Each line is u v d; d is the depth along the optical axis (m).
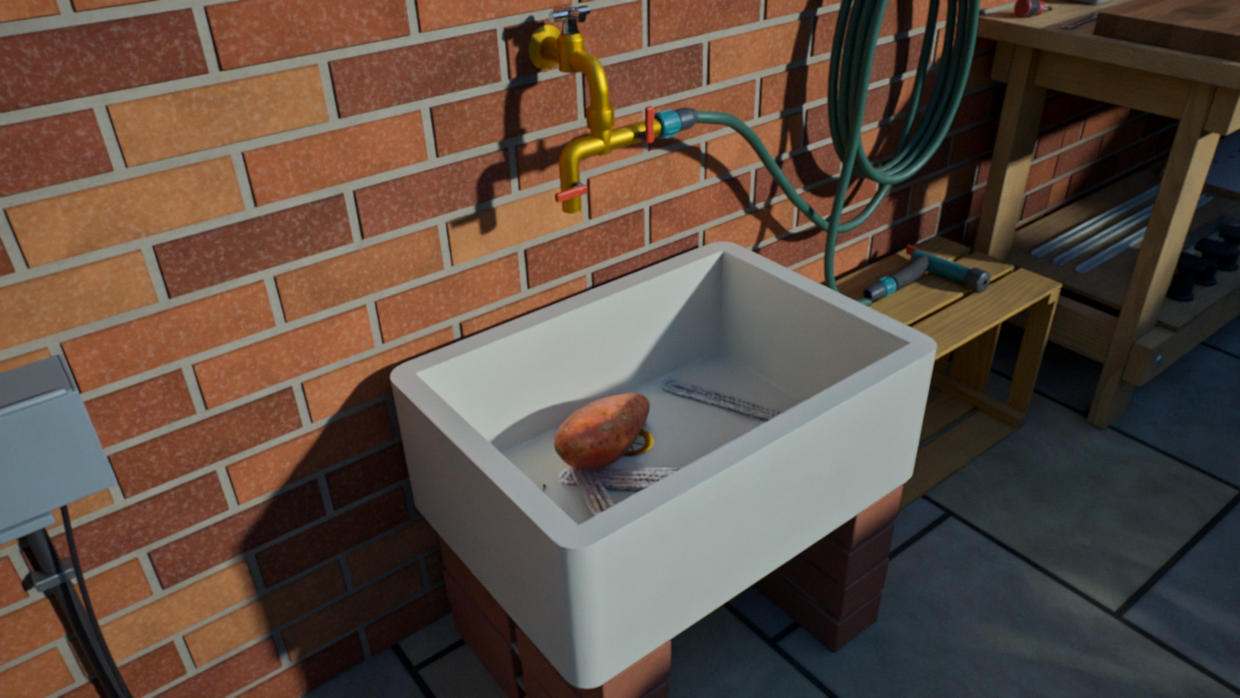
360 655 1.387
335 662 1.361
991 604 1.467
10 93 0.822
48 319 0.920
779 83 1.437
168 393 1.030
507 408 1.285
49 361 0.926
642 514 0.929
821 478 1.127
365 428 1.218
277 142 0.992
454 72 1.083
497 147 1.169
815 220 1.531
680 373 1.477
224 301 1.025
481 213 1.191
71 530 0.967
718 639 1.423
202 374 1.045
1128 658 1.372
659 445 1.322
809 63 1.467
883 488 1.247
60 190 0.882
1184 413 1.877
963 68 1.555
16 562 1.006
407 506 1.327
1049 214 2.216
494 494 0.991
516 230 1.238
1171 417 1.867
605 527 0.915
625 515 0.929
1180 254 1.815
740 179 1.473
